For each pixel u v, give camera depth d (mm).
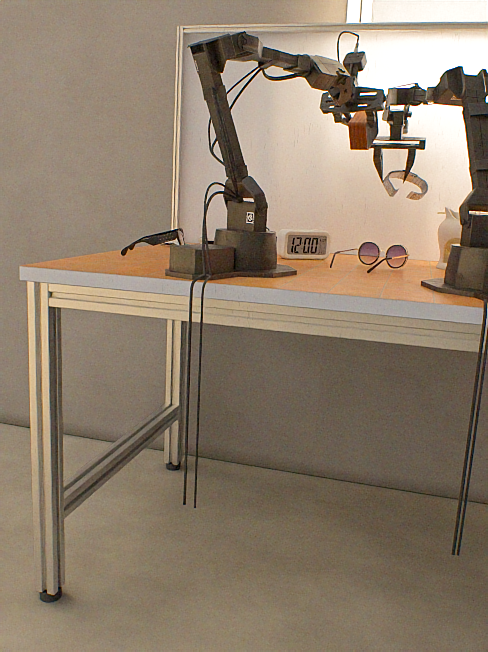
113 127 2012
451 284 1155
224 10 1849
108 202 2064
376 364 1920
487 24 1572
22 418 2318
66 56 2011
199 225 1913
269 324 1088
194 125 1855
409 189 1723
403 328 1038
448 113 1663
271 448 2066
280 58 1219
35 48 2036
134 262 1335
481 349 949
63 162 2083
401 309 1013
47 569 1318
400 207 1740
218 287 1089
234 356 2042
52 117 2064
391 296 1044
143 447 1719
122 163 2026
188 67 1826
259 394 2043
